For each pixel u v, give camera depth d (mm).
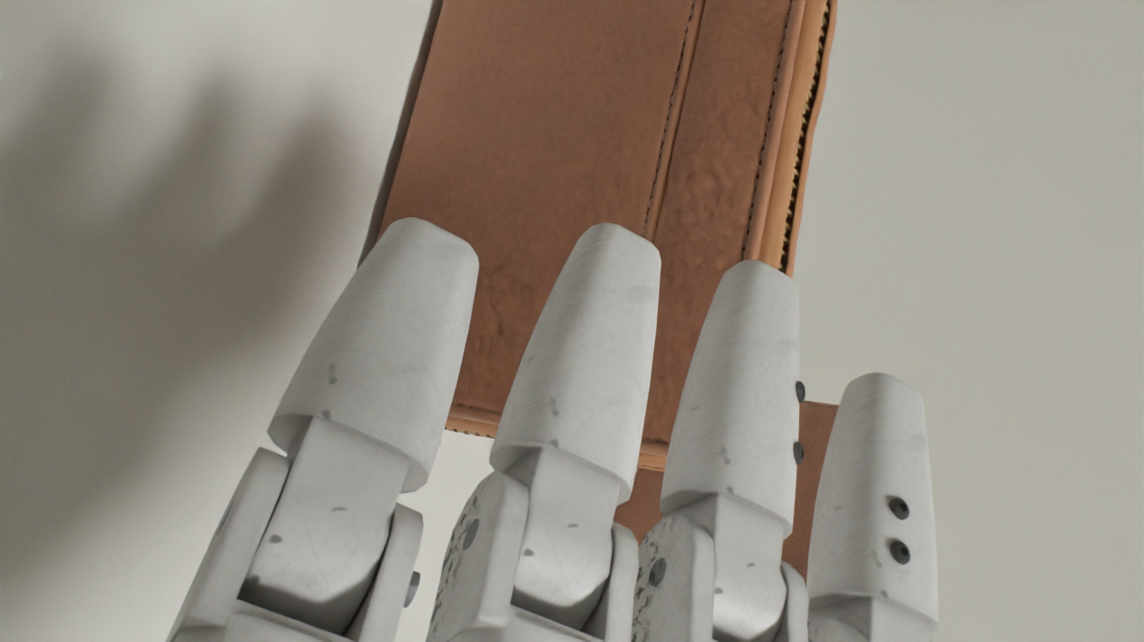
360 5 175
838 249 441
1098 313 392
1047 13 370
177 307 145
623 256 94
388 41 183
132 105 135
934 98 401
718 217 148
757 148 148
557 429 81
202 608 58
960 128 399
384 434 71
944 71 395
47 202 125
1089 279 390
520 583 74
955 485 445
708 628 79
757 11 155
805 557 266
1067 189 384
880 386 107
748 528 89
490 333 161
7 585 125
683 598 81
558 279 95
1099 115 371
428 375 75
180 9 140
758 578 85
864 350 449
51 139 124
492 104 176
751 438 92
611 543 79
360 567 66
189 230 146
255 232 158
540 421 81
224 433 156
